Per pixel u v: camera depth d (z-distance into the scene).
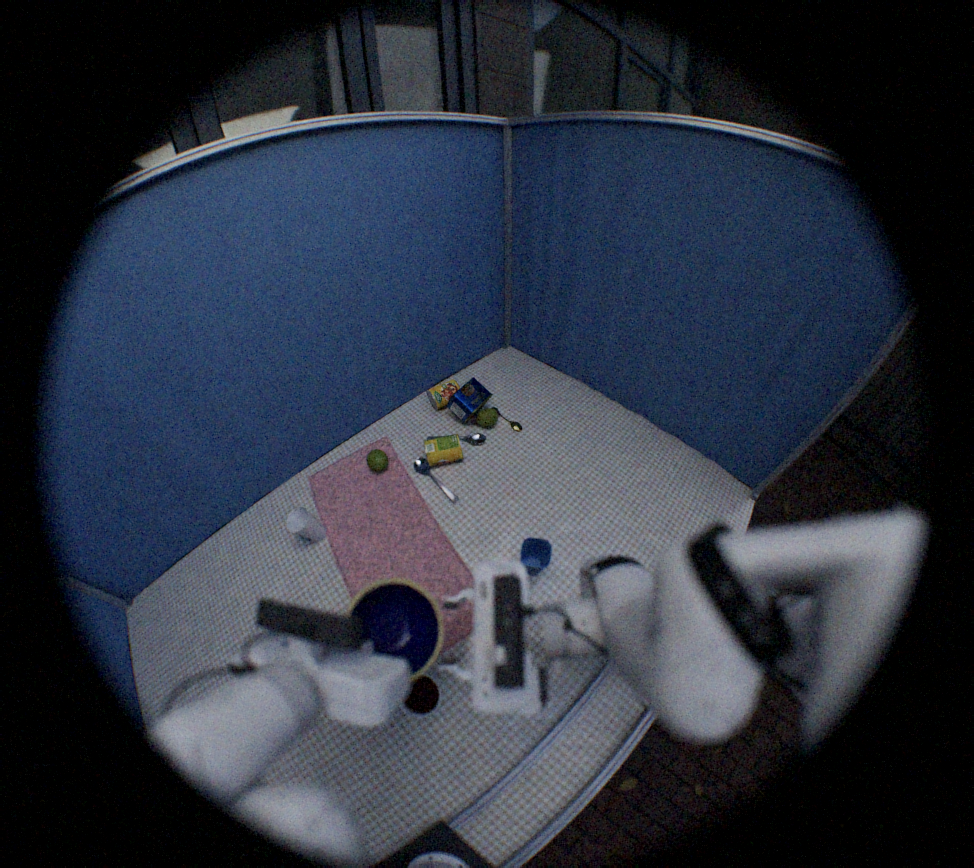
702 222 0.481
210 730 0.098
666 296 0.654
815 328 0.409
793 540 0.111
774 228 0.374
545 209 0.752
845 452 1.668
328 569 0.641
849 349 0.363
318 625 0.229
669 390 0.805
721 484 0.745
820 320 0.393
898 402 1.116
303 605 0.578
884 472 1.360
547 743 0.386
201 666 0.442
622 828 0.565
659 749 0.766
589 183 0.607
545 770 0.361
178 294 0.382
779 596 0.222
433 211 0.683
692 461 0.808
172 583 0.570
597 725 0.409
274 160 0.368
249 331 0.539
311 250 0.539
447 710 0.446
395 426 0.955
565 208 0.707
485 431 0.924
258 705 0.141
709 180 0.411
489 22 0.439
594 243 0.716
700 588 0.141
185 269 0.369
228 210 0.369
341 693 0.203
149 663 0.407
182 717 0.094
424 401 1.031
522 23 0.475
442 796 0.332
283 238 0.480
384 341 0.832
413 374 0.985
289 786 0.099
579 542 0.673
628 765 0.746
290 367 0.662
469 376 1.116
